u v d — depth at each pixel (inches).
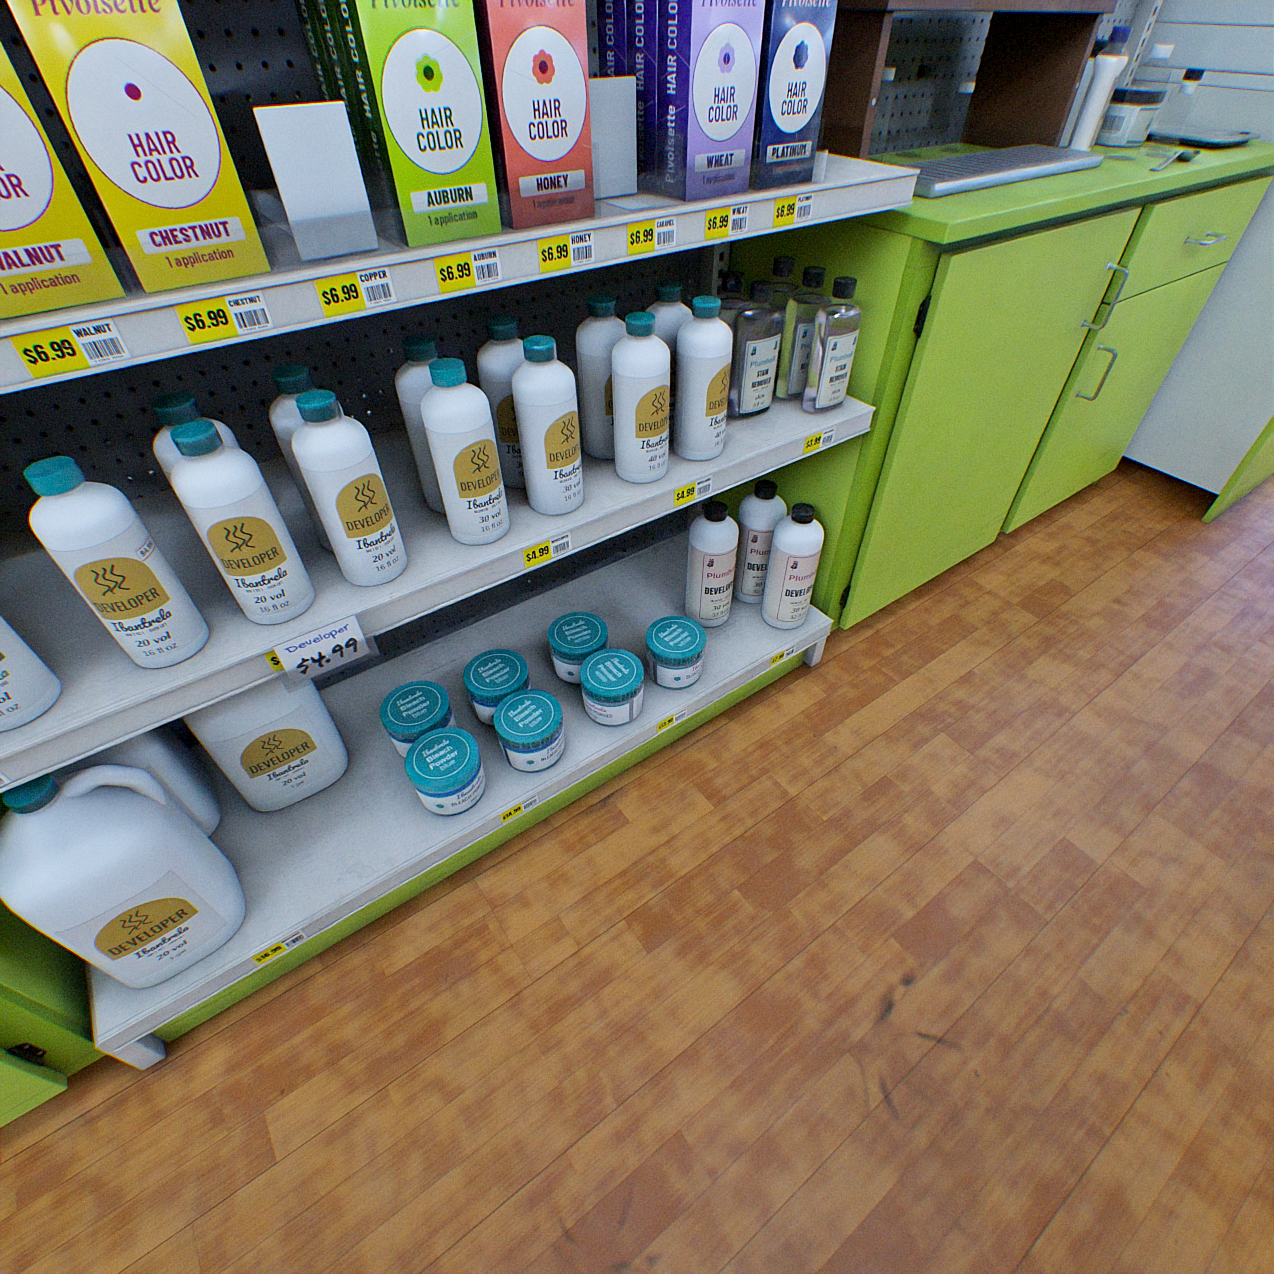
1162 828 43.16
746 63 23.74
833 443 37.77
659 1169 30.56
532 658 46.17
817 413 37.69
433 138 19.48
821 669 53.49
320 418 22.25
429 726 37.72
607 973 36.81
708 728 49.19
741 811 44.17
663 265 42.56
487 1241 28.73
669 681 43.32
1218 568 63.02
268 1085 32.91
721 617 48.00
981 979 36.53
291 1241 28.68
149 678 23.01
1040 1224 29.07
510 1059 33.79
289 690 33.50
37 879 24.62
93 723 21.92
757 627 48.44
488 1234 28.90
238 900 32.66
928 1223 29.13
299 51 26.80
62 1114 31.93
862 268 36.30
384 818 37.16
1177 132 50.26
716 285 44.39
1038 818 43.73
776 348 35.14
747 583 49.02
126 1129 31.53
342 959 37.31
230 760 33.77
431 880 39.87
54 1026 28.62
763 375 35.64
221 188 17.33
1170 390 66.32
